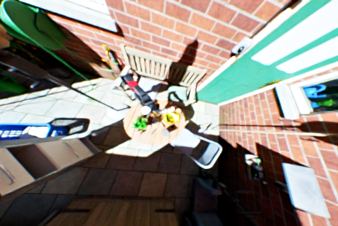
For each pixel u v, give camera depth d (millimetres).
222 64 884
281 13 488
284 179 788
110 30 729
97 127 1280
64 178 1025
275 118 977
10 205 877
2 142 554
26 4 634
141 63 998
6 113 1106
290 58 720
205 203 1115
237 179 1154
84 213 844
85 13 615
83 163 1109
